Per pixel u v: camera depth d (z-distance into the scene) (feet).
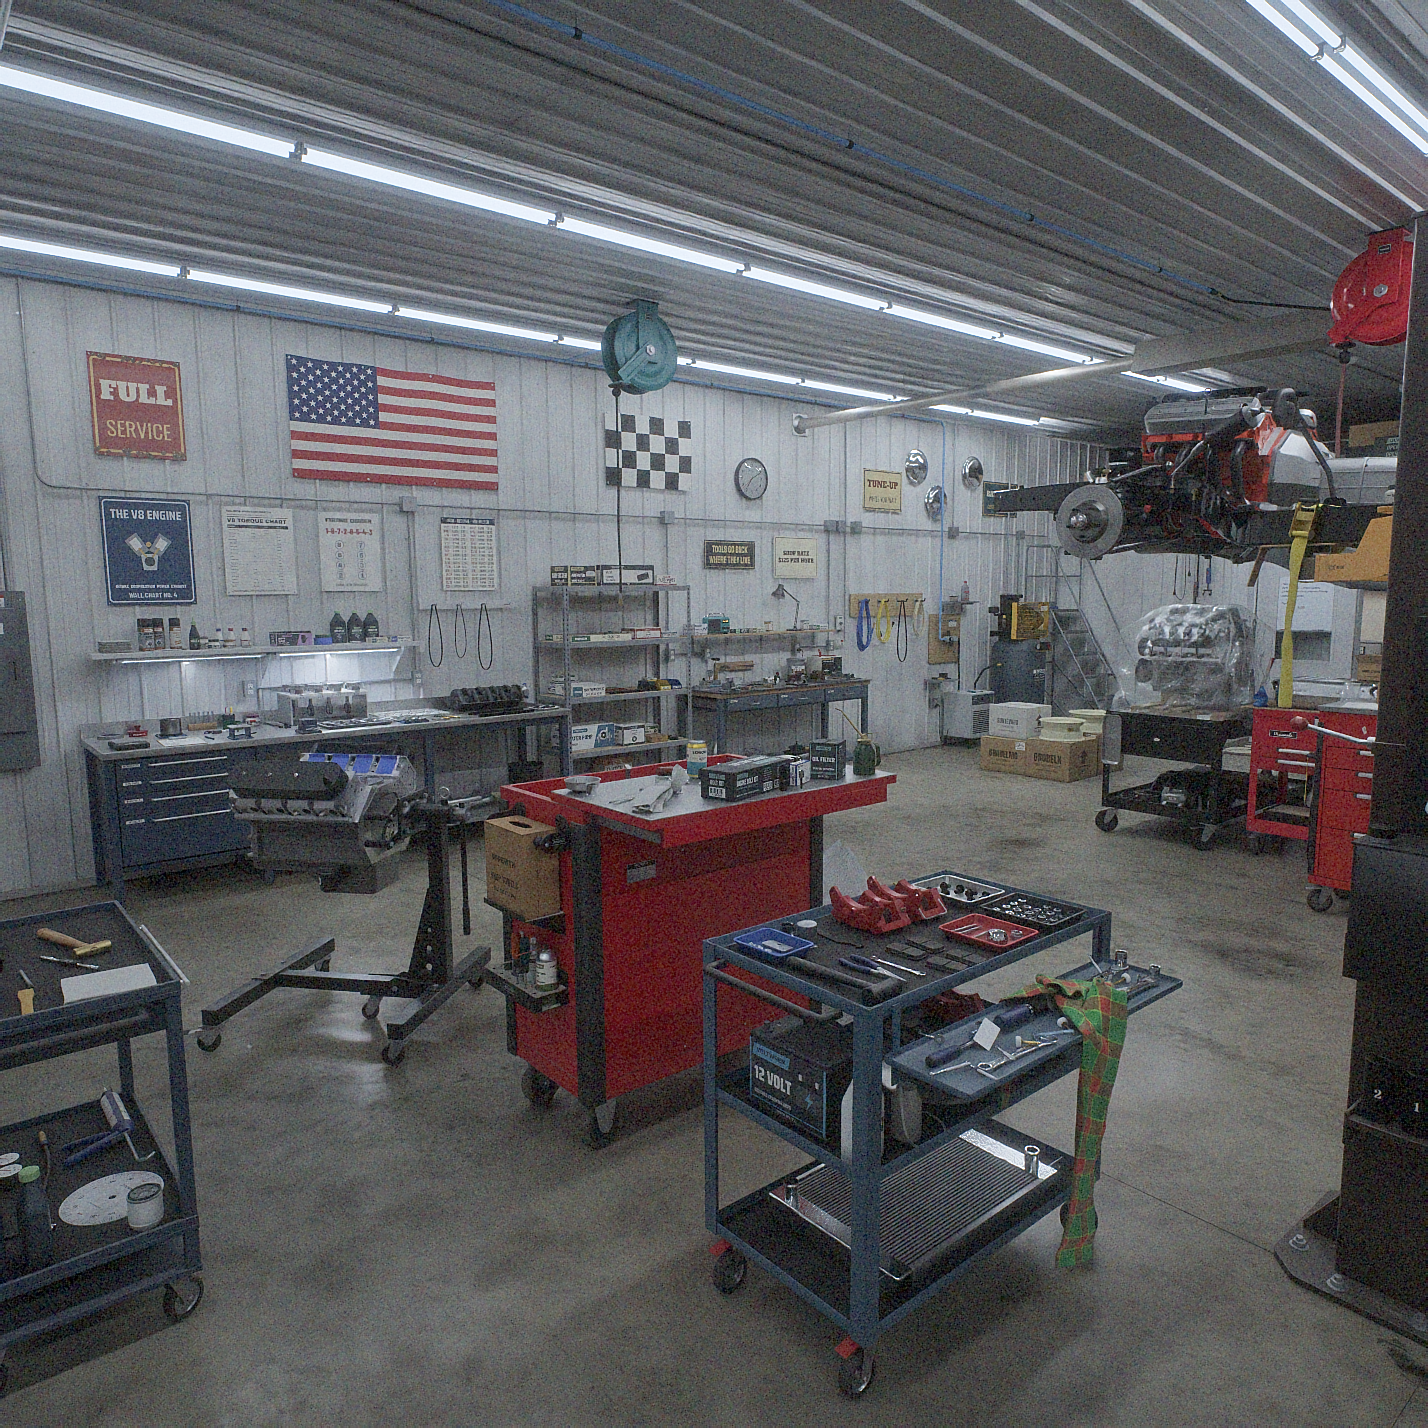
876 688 35.229
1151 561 38.034
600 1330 8.011
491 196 15.275
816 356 26.446
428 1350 7.812
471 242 17.693
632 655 28.388
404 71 11.861
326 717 22.857
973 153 14.209
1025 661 37.253
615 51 10.940
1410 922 7.317
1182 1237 9.105
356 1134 10.929
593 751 25.909
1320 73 11.933
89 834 20.241
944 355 26.339
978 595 38.461
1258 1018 13.700
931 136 13.665
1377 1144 8.207
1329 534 11.400
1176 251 18.404
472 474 24.674
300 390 21.940
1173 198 15.749
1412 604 7.693
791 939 8.191
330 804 12.594
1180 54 11.602
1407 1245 8.103
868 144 13.898
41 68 11.533
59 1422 7.157
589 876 9.944
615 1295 8.407
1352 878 7.599
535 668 26.320
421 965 13.683
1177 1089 11.783
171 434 20.450
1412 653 7.720
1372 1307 8.115
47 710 19.588
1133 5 10.506
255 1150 10.629
